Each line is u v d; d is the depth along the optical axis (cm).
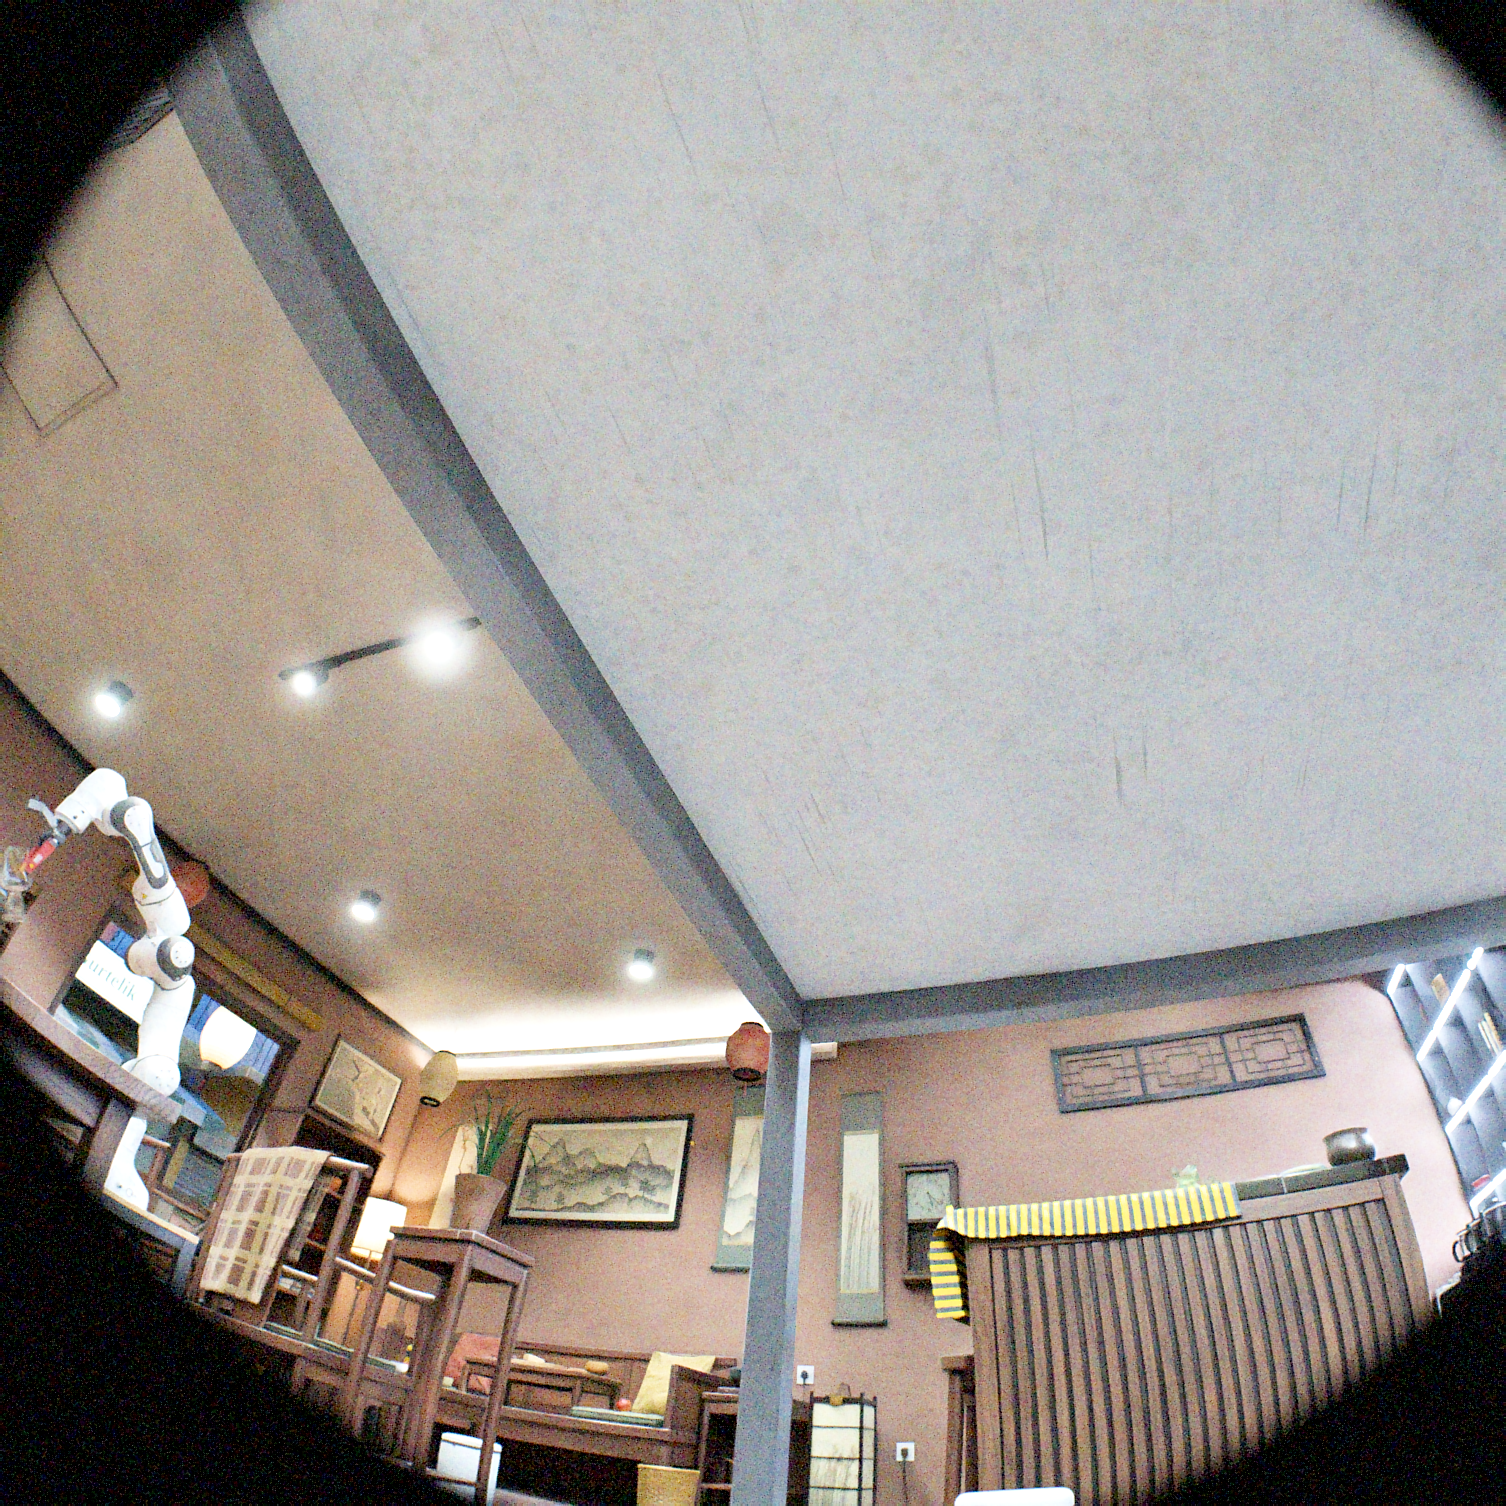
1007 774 55.1
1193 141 29.9
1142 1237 150.0
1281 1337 127.0
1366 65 27.0
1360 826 57.4
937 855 61.5
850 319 35.8
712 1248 427.5
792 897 66.2
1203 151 30.1
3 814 327.2
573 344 37.0
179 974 184.7
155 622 312.6
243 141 28.0
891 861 62.3
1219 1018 439.8
